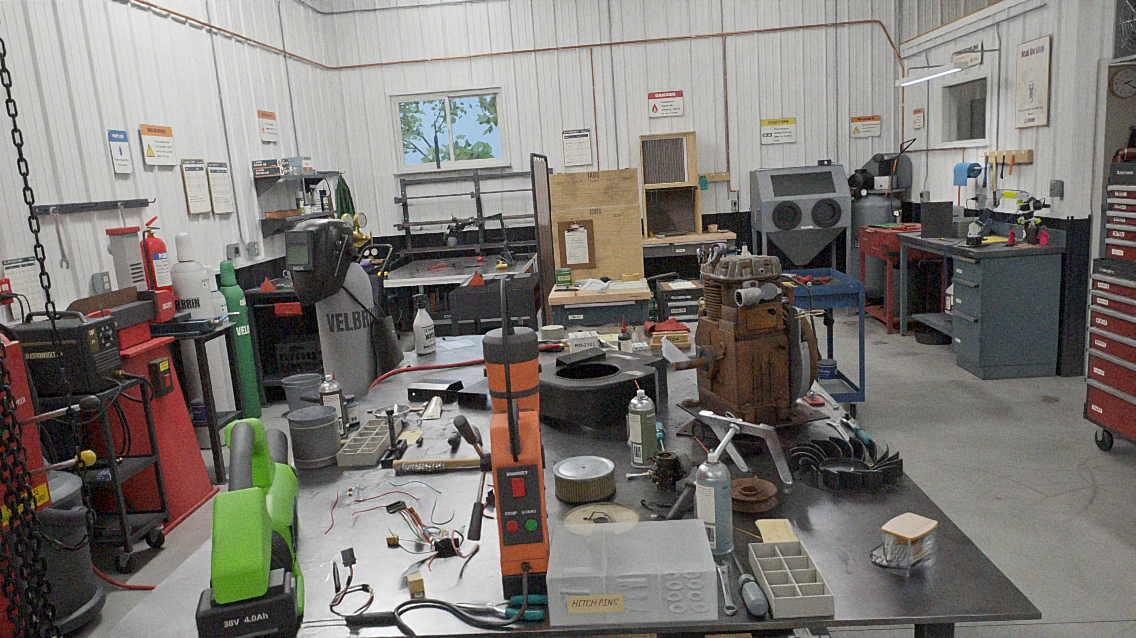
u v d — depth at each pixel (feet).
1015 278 17.438
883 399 17.058
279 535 4.536
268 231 21.241
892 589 4.290
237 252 19.461
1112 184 12.680
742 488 5.549
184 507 13.461
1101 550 10.228
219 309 17.554
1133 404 12.287
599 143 27.331
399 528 5.497
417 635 4.183
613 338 11.146
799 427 6.896
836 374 16.982
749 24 26.370
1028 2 18.278
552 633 4.140
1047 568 9.894
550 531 5.283
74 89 14.173
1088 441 13.895
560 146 27.417
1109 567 9.814
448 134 27.585
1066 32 16.852
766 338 6.594
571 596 4.133
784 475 5.675
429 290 28.577
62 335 10.985
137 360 12.738
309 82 25.483
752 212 26.862
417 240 28.278
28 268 12.706
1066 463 13.028
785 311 6.935
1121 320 12.456
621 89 26.963
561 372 8.337
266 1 22.571
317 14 26.556
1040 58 17.775
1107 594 9.243
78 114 14.239
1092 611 8.934
